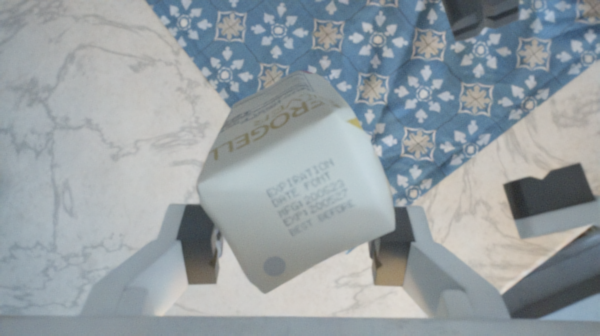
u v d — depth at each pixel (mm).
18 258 442
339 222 119
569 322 102
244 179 115
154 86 444
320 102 119
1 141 452
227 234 118
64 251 439
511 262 405
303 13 437
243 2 443
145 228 434
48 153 448
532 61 416
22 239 443
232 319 102
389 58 427
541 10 419
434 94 421
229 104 436
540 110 413
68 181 444
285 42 436
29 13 461
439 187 415
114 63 449
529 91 414
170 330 99
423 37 426
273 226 118
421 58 425
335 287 416
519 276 404
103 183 441
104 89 448
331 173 115
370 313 412
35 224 443
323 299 416
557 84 413
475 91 418
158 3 450
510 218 408
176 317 102
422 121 420
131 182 439
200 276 141
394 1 431
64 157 446
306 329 99
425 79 423
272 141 115
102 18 454
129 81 447
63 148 447
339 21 434
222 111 437
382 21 430
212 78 439
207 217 139
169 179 436
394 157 420
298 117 117
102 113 446
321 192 116
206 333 98
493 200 411
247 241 118
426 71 423
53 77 453
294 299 418
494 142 414
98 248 436
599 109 409
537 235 119
